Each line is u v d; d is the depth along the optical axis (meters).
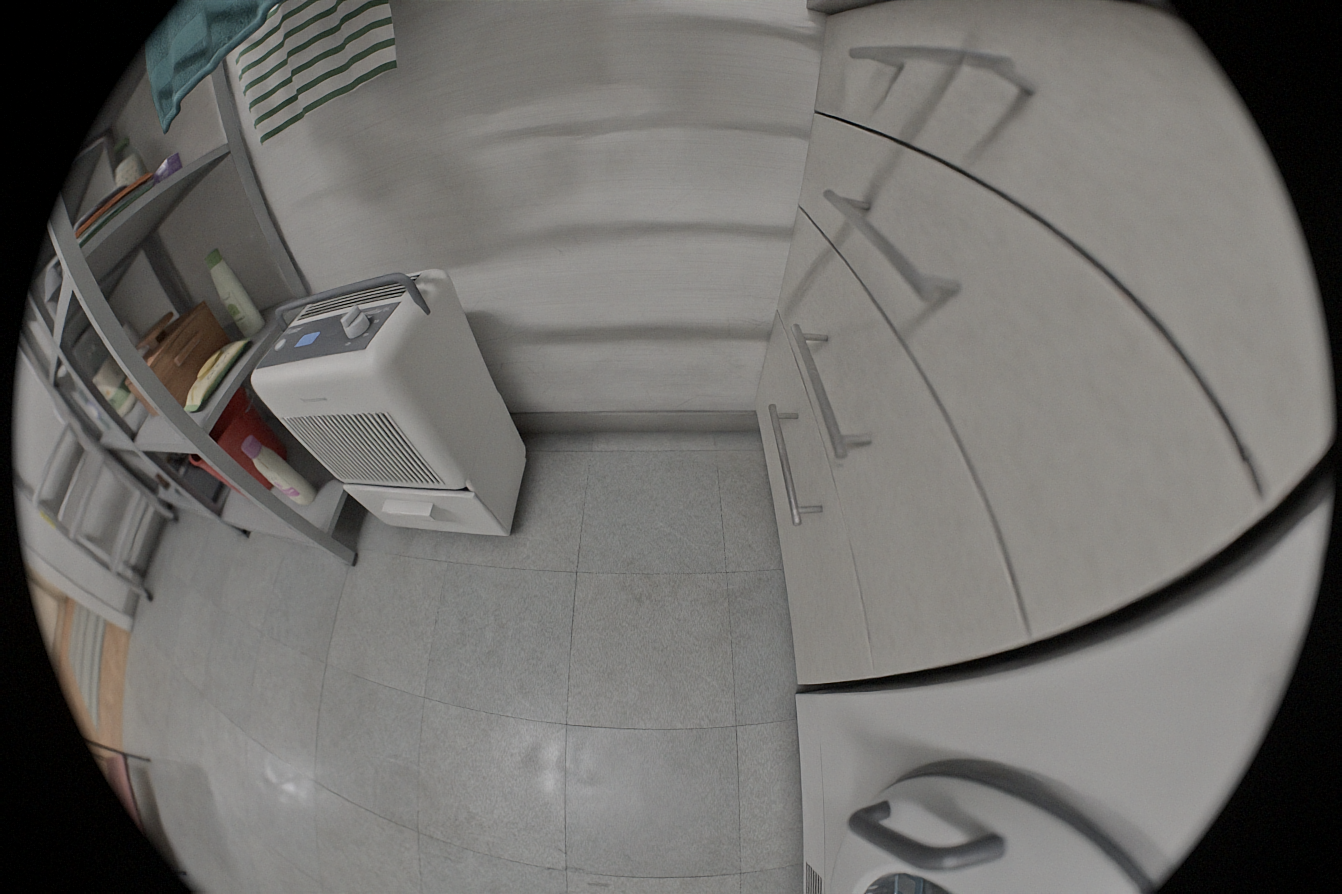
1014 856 0.056
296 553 0.664
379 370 0.349
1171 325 0.057
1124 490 0.087
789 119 0.388
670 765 0.492
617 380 0.802
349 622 0.589
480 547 0.731
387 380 0.363
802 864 0.355
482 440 0.611
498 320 0.659
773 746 0.508
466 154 0.404
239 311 0.389
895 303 0.283
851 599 0.363
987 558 0.178
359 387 0.358
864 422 0.354
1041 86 0.076
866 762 0.290
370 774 0.395
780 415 0.555
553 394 0.831
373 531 0.731
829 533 0.435
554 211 0.500
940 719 0.204
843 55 0.256
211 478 0.635
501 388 0.808
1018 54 0.077
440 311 0.455
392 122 0.331
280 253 0.415
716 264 0.587
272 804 0.243
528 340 0.704
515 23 0.260
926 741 0.211
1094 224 0.085
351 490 0.572
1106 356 0.096
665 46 0.311
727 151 0.434
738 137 0.416
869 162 0.279
